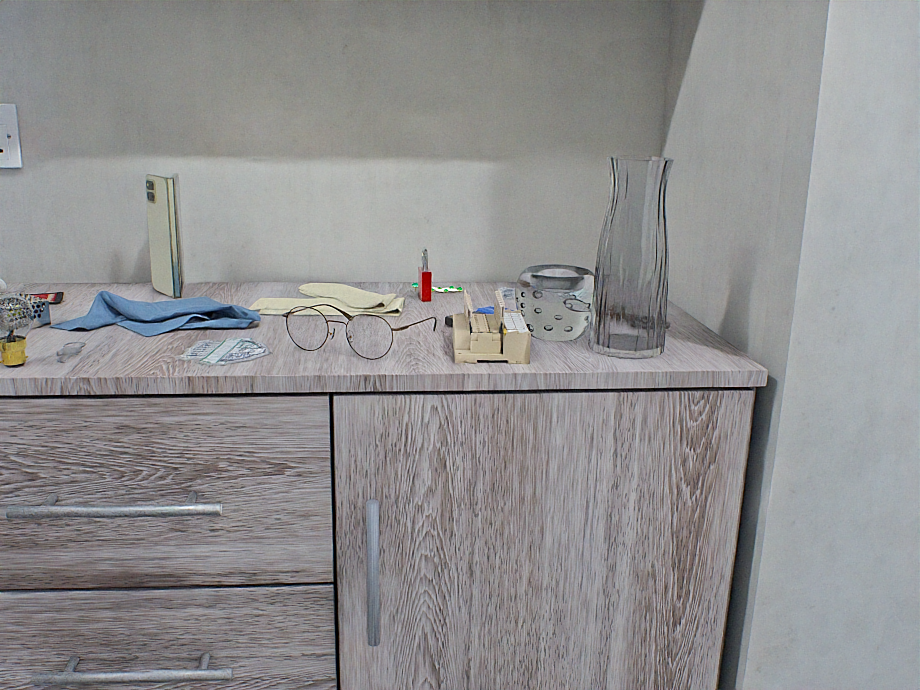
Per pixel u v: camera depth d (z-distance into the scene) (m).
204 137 1.193
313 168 1.218
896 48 0.800
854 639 0.980
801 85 0.839
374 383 0.849
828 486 0.921
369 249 1.257
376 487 0.882
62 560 0.871
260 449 0.859
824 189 0.831
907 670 1.000
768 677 0.983
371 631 0.885
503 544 0.913
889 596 0.968
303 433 0.859
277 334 0.977
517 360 0.888
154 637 0.905
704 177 1.092
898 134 0.823
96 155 1.185
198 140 1.193
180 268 1.132
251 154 1.205
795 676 0.986
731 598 1.016
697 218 1.118
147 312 1.011
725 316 1.032
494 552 0.915
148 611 0.896
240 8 1.152
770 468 0.915
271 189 1.221
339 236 1.248
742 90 0.975
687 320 1.076
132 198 1.205
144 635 0.903
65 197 1.196
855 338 0.877
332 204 1.234
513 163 1.243
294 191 1.224
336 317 1.055
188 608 0.899
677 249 1.193
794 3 0.849
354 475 0.876
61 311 1.058
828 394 0.891
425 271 1.135
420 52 1.189
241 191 1.217
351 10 1.166
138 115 1.176
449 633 0.937
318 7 1.161
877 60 0.801
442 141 1.225
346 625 0.922
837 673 0.991
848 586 0.959
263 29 1.162
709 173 1.076
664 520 0.924
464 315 0.957
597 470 0.900
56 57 1.146
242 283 1.229
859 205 0.838
